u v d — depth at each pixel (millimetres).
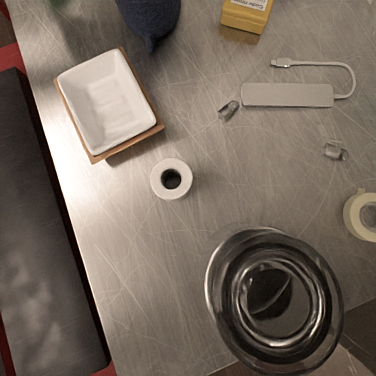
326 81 444
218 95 443
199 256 391
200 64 456
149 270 388
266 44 461
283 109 435
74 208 410
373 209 398
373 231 383
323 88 430
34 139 1066
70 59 464
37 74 460
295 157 418
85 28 476
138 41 468
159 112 439
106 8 484
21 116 1088
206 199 408
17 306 938
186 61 458
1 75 1130
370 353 452
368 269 382
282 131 428
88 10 484
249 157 420
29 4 490
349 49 455
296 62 446
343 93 439
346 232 393
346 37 460
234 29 469
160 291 382
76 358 899
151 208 407
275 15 473
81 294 941
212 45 463
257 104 427
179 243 395
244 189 410
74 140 433
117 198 411
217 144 426
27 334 918
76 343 909
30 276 958
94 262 393
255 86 434
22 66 1248
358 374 473
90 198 412
